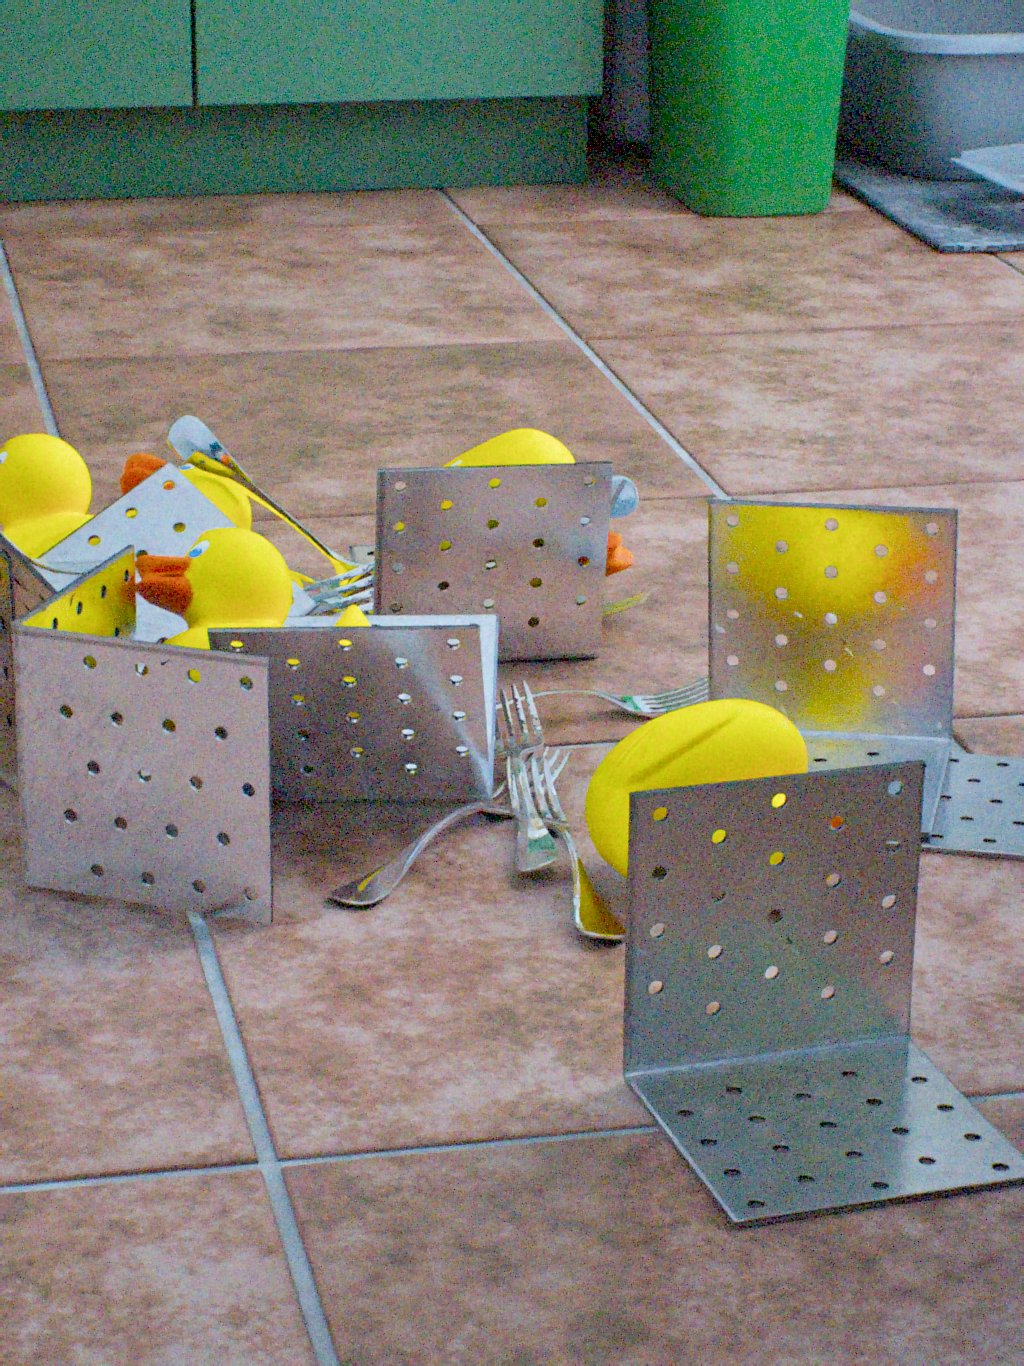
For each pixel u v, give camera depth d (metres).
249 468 1.695
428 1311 0.917
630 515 1.625
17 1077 1.048
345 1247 0.949
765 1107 1.028
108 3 2.226
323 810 1.261
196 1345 0.899
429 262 2.146
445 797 1.260
